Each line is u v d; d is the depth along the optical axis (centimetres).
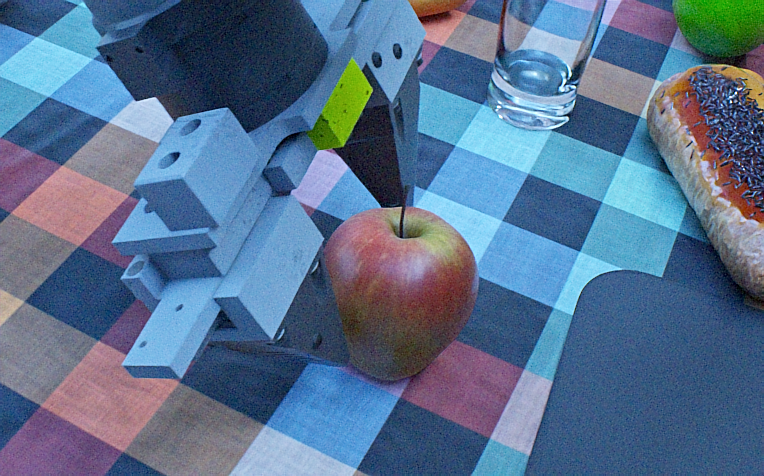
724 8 54.0
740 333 42.5
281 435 39.0
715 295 44.1
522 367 41.5
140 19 31.6
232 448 38.6
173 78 31.8
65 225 47.1
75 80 55.1
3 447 38.3
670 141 48.6
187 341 30.6
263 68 32.7
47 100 53.8
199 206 30.0
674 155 48.3
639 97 55.1
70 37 58.0
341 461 38.2
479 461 38.2
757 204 43.4
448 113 53.7
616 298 44.0
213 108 33.3
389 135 39.7
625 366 41.2
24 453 38.1
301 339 34.2
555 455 38.1
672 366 41.2
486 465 38.0
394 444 38.8
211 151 30.4
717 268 45.7
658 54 58.2
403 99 40.0
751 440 38.4
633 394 40.2
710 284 44.9
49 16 59.6
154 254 32.8
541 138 52.3
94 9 32.6
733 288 44.7
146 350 31.2
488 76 56.2
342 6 37.0
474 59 57.3
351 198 48.8
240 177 31.2
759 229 42.7
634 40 59.2
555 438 38.7
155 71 31.7
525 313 43.7
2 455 38.0
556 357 41.9
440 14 60.5
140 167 50.1
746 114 47.3
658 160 51.2
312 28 34.3
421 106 54.1
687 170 47.2
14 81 55.0
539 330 43.0
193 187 29.7
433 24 59.7
